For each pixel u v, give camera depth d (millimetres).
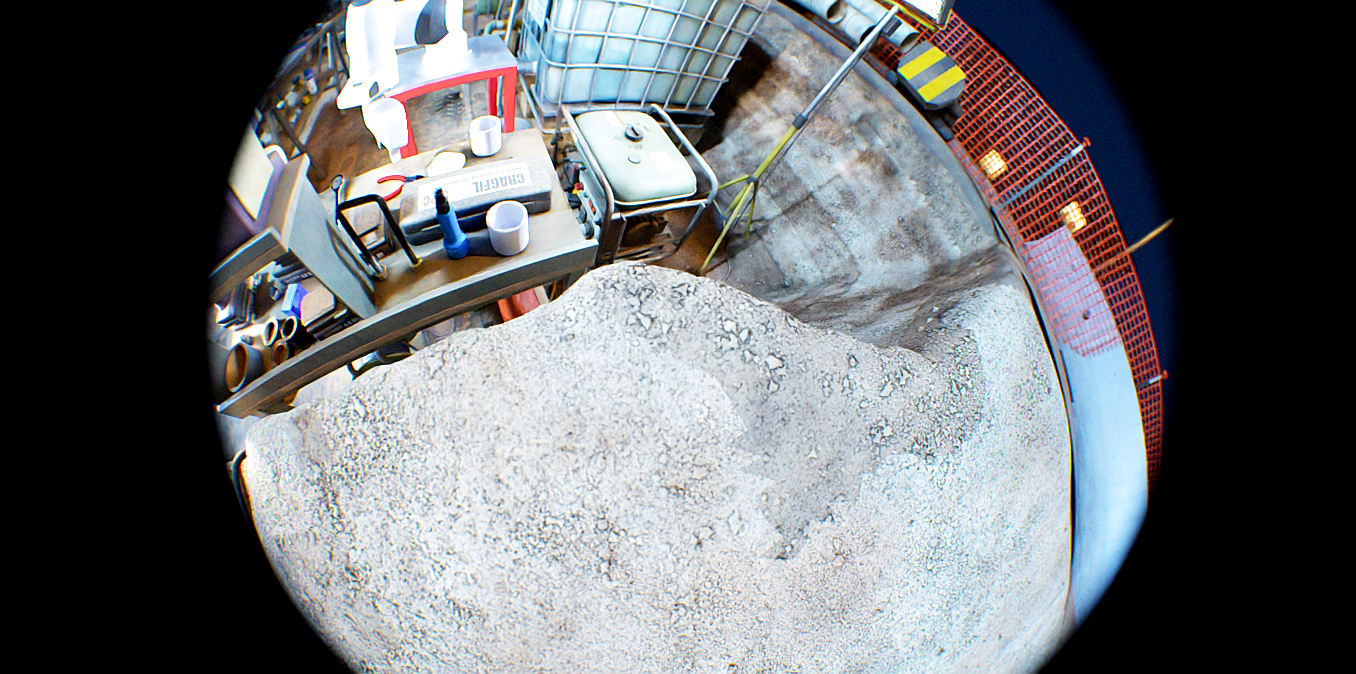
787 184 1971
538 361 323
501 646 161
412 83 484
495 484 247
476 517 221
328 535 112
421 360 260
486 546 212
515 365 312
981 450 388
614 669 195
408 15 175
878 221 1677
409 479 199
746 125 2073
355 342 285
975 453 387
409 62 500
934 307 640
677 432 346
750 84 1991
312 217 162
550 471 281
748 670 241
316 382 653
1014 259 921
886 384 405
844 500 356
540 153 587
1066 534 324
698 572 290
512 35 1265
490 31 1116
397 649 92
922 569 336
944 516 359
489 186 438
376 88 207
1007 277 490
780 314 427
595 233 1207
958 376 419
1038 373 412
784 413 380
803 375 397
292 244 125
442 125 1373
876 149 1560
